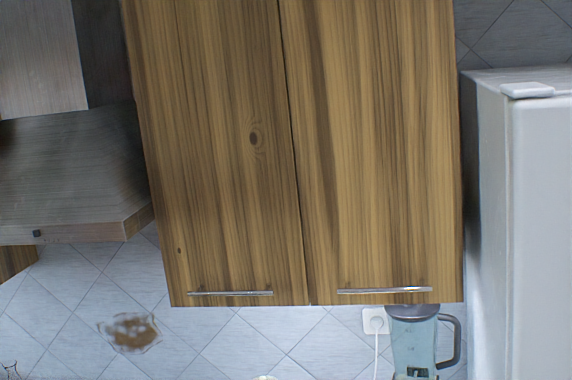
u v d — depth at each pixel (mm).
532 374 845
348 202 1183
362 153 1151
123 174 1259
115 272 1732
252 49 1139
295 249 1232
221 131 1195
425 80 1091
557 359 831
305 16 1103
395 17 1072
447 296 1195
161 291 1718
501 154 869
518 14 1334
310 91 1139
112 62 1465
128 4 1162
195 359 1759
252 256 1256
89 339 1819
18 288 1824
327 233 1209
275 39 1125
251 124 1179
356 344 1641
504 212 873
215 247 1267
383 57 1095
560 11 1314
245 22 1127
